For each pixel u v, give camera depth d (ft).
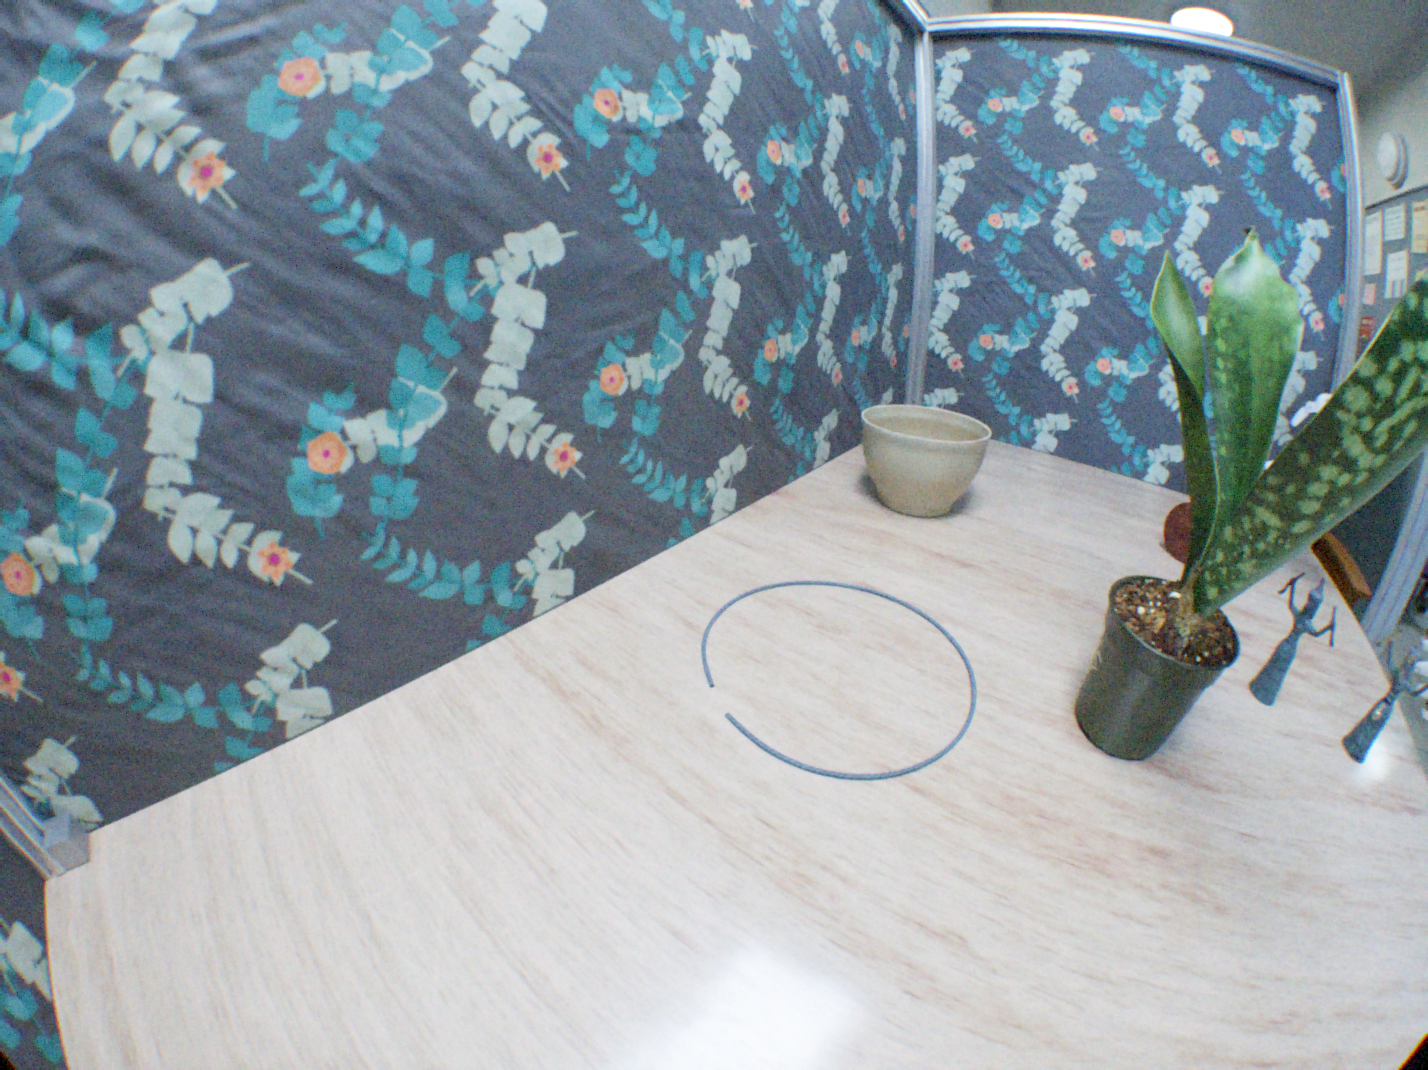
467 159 0.837
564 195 1.039
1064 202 2.083
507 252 0.985
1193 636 0.697
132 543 0.510
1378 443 0.246
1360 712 0.536
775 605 1.397
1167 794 0.650
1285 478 0.411
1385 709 0.380
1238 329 0.643
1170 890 0.460
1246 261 0.616
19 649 0.285
